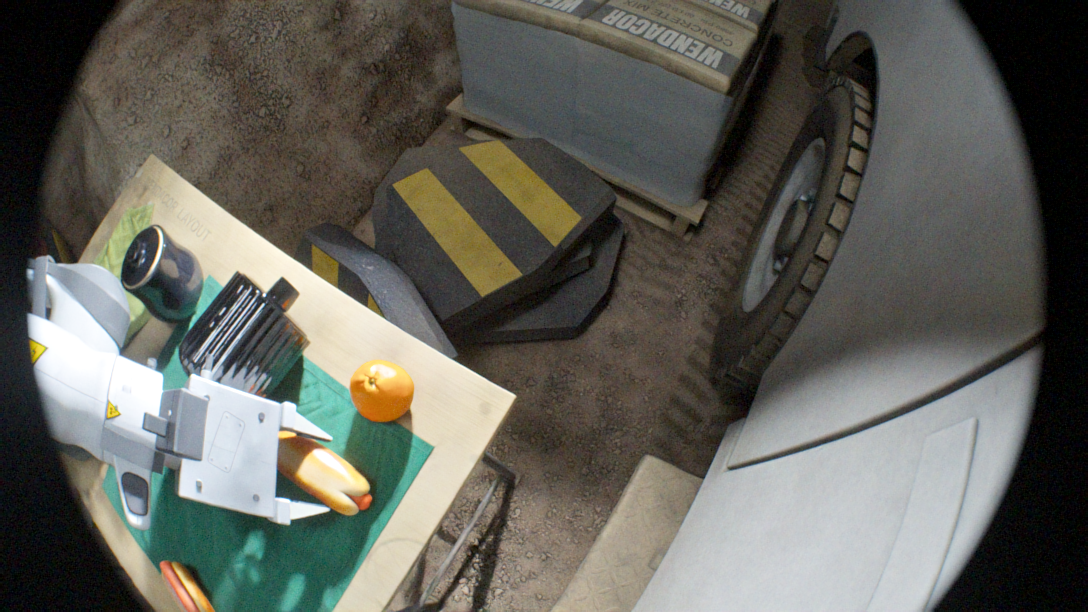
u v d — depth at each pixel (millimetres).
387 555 362
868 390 308
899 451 216
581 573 691
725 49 995
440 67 1634
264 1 1027
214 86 1006
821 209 670
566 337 1266
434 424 419
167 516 350
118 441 196
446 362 446
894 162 404
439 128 1657
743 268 1245
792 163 1115
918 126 348
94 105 685
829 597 194
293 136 1260
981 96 209
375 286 851
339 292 478
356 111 1397
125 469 197
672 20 1045
